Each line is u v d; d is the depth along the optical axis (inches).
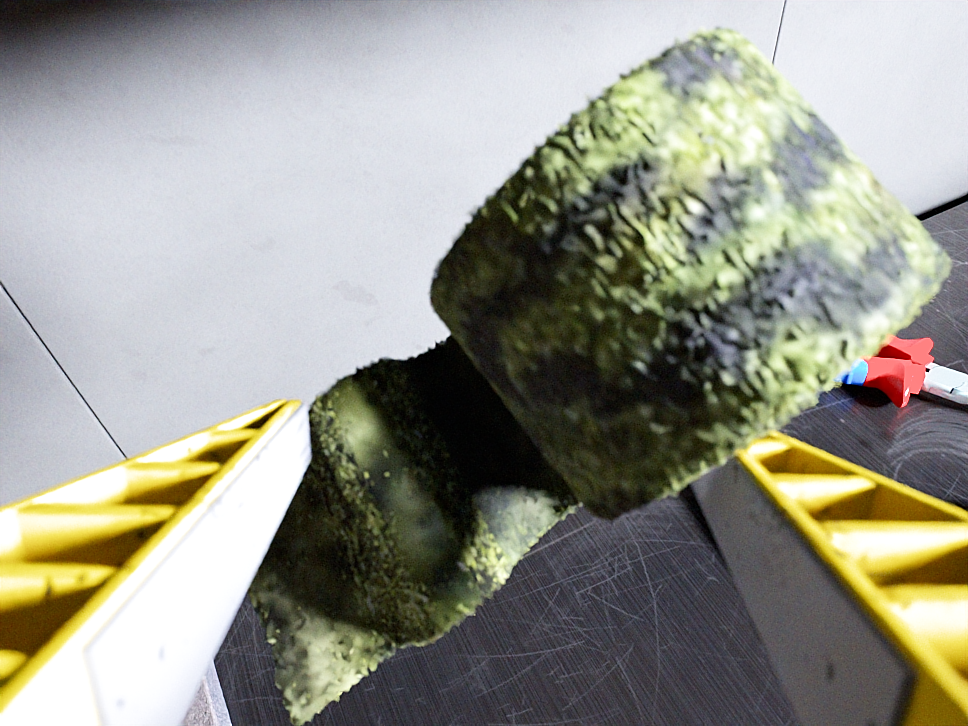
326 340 15.90
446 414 5.29
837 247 3.12
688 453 3.25
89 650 2.10
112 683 2.21
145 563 2.52
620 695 12.99
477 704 13.10
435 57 12.87
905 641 2.10
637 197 3.19
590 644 13.74
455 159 14.44
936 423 16.88
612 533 15.50
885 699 2.12
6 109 10.30
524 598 14.57
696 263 3.13
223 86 11.52
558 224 3.31
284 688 5.16
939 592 2.38
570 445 3.77
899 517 3.20
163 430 15.40
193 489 3.41
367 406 4.47
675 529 15.43
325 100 12.45
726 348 3.10
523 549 5.17
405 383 4.91
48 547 2.97
